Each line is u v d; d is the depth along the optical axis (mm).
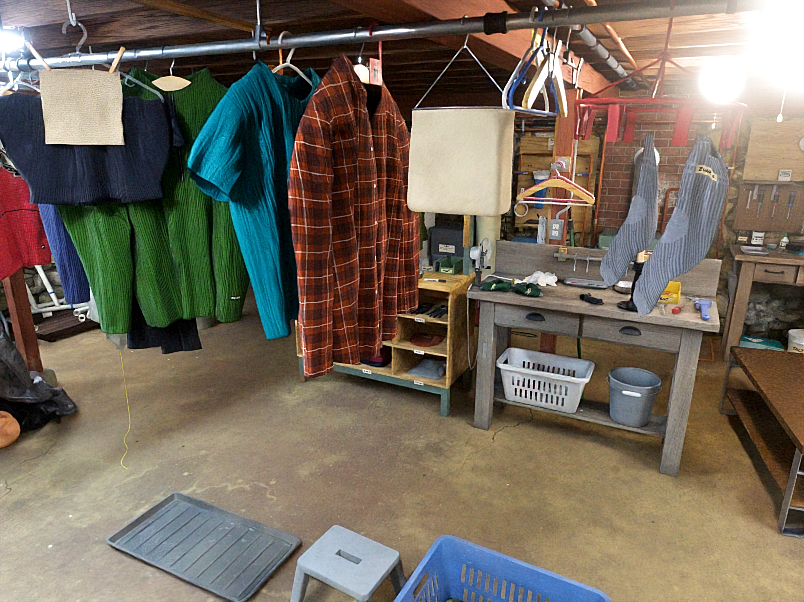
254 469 2821
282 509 2519
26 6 2060
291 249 1573
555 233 3236
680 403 2670
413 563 2204
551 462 2897
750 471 2828
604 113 4674
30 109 1504
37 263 2474
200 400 3556
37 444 3038
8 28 2178
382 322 1657
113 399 3562
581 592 1740
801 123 4062
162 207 1771
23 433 3149
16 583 2094
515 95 4965
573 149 3163
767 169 4229
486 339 3053
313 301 1250
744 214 4385
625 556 2247
